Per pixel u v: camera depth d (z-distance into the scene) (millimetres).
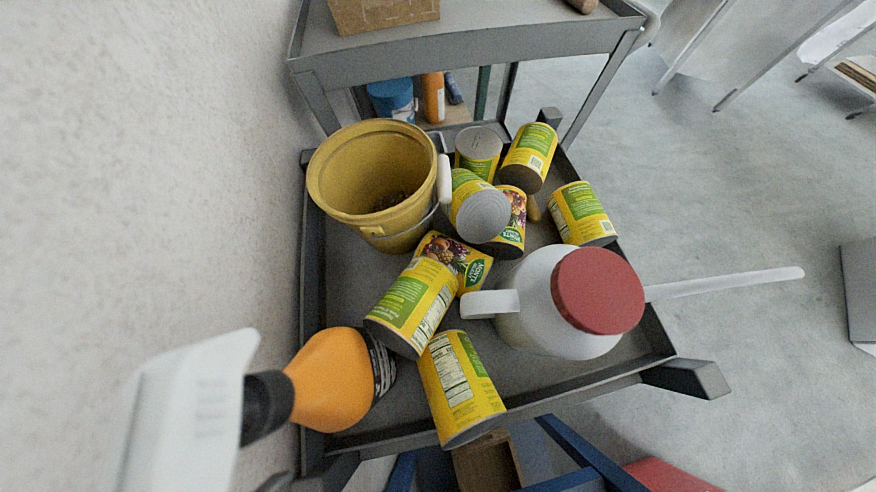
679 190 1145
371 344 229
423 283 243
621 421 744
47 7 101
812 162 1220
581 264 177
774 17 959
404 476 412
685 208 1097
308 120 433
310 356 152
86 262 105
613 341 189
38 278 88
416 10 331
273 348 227
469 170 345
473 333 318
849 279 895
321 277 343
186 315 150
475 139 335
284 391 109
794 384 758
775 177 1174
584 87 1529
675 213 1086
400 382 294
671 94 1497
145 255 133
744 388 763
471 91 1519
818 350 801
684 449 699
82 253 104
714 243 1012
